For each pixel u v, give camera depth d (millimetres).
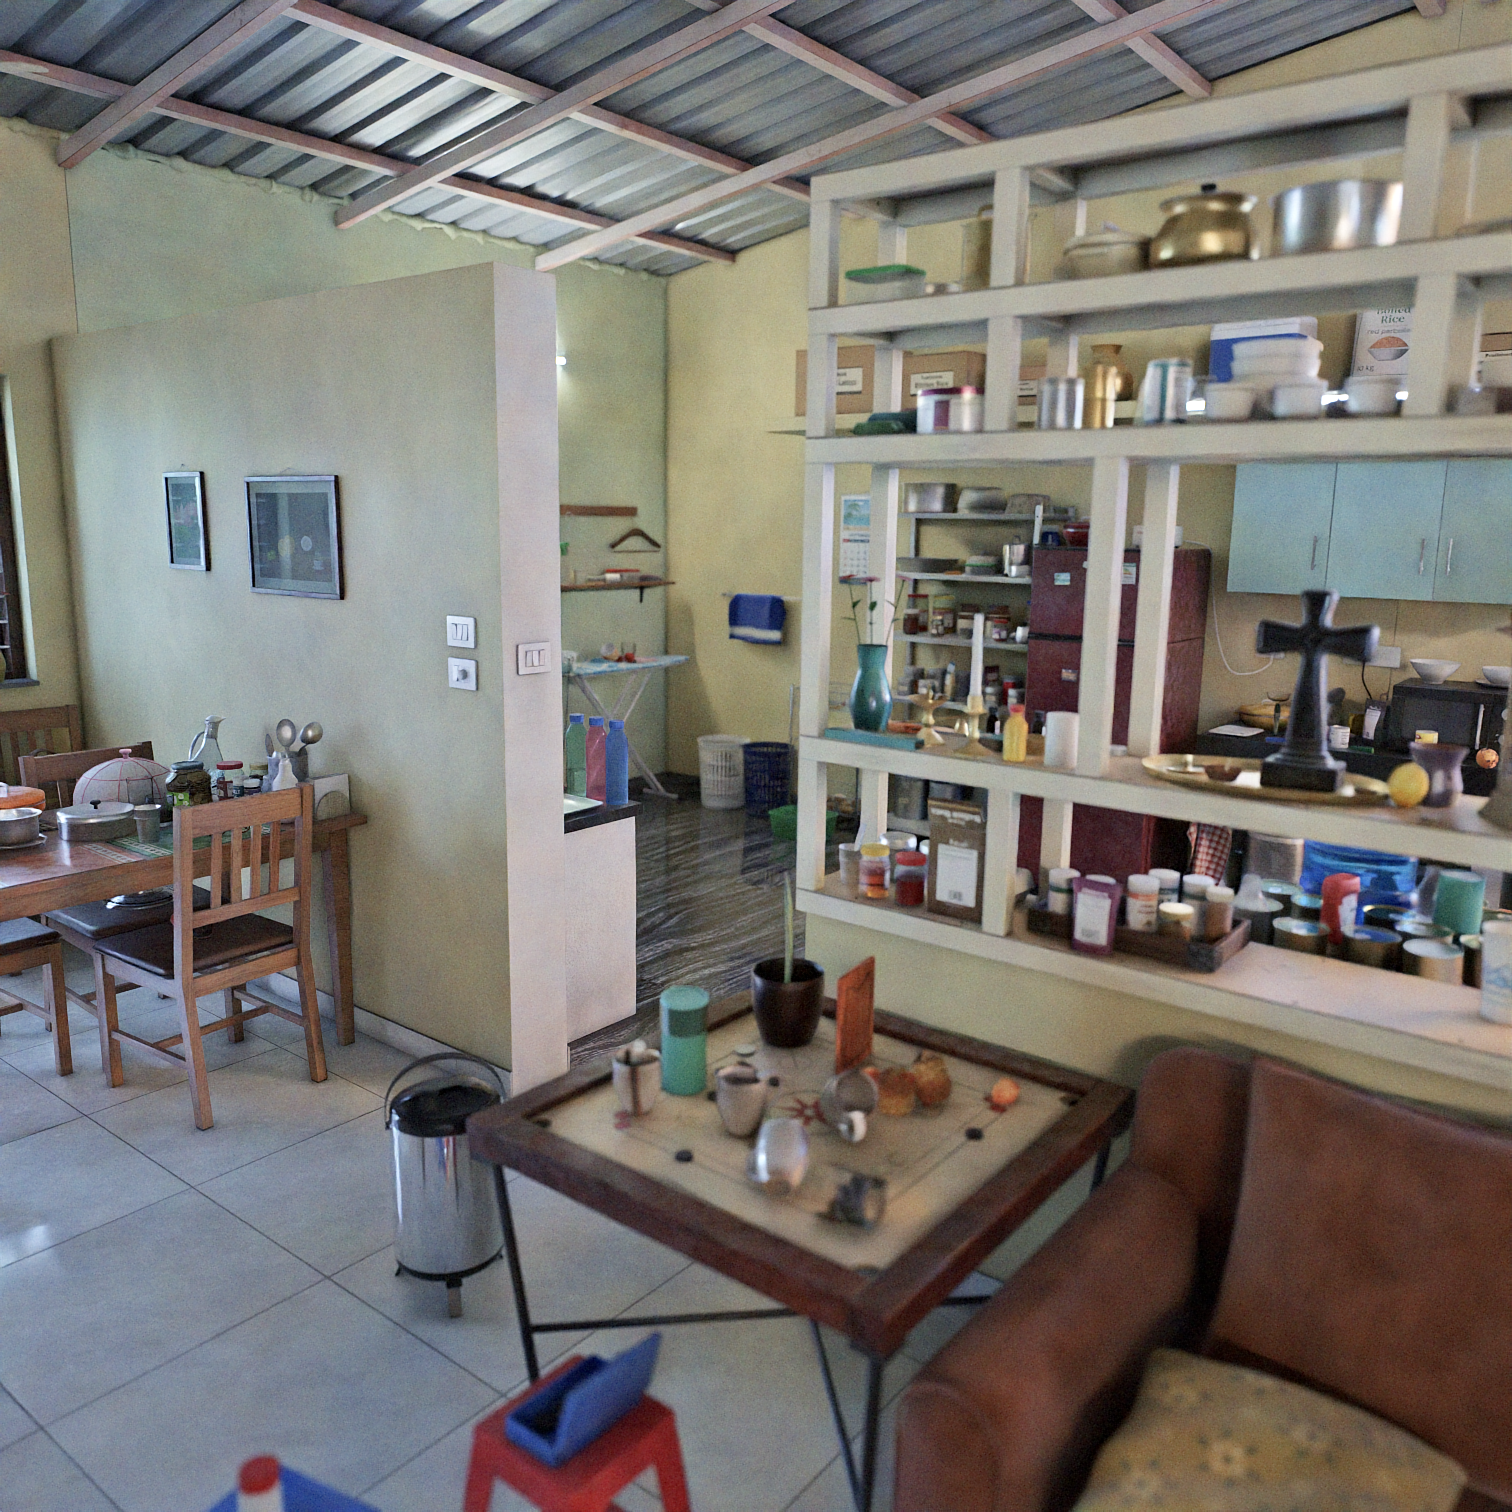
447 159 5159
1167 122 2086
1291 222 2045
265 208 5419
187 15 4027
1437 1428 1621
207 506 4245
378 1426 2319
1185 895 2472
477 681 3474
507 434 3312
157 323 4286
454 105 4918
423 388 3448
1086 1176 2496
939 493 6199
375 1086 3696
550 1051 3731
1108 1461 1523
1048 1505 1622
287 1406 2367
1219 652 5698
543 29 4351
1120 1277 1850
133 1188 3120
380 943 3951
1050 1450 1619
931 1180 2002
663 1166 2032
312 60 4457
